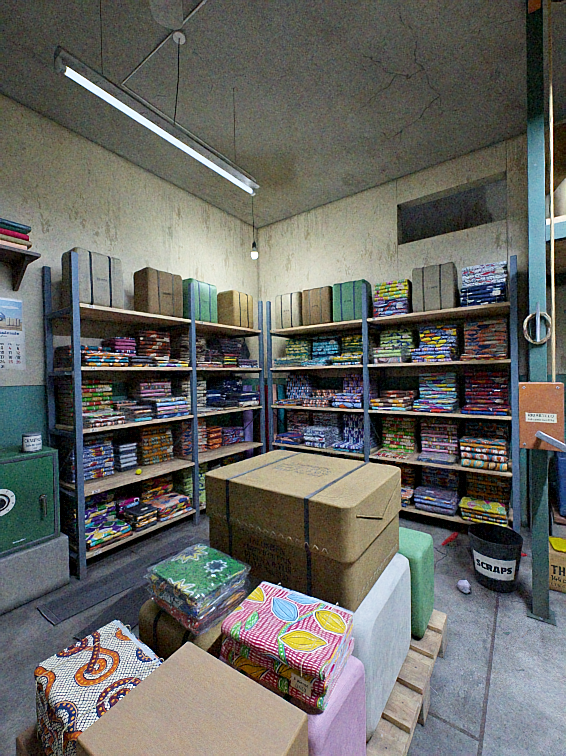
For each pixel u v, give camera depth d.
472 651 1.533
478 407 2.503
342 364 3.151
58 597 1.957
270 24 1.813
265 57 2.001
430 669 1.307
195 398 2.889
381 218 3.382
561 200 1.797
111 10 1.729
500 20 1.816
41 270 2.393
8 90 2.194
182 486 3.111
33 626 1.743
